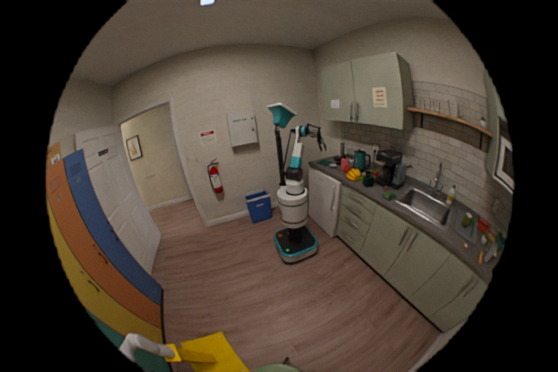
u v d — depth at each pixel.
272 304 1.092
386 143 1.355
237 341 0.694
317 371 0.362
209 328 0.776
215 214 2.258
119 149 1.168
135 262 0.795
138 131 2.112
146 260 1.262
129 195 1.335
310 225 2.122
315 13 0.796
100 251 0.376
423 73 0.615
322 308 0.988
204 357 0.375
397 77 0.724
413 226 0.740
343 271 1.333
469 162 0.443
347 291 1.097
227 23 0.869
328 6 0.634
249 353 0.583
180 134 1.640
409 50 0.599
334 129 2.129
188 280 1.287
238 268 1.521
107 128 0.844
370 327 0.647
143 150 2.314
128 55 0.510
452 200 0.664
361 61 0.960
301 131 1.307
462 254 0.273
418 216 0.719
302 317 0.933
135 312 0.381
